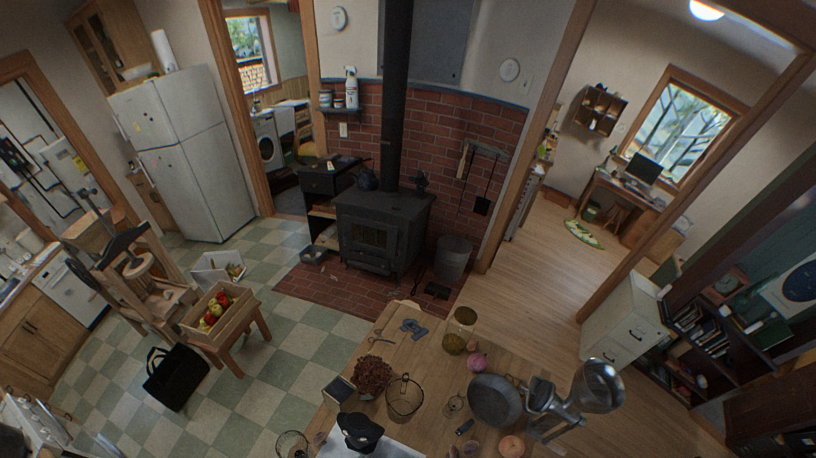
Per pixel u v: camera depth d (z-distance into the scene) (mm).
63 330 1766
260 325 1797
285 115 2325
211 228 2167
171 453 1747
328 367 1929
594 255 2541
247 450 1758
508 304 2154
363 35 754
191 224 2170
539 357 1999
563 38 500
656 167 1763
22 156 1353
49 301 1506
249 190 2225
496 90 853
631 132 1637
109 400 1873
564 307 2191
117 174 1616
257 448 1762
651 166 1789
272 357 1955
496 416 851
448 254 1913
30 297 1332
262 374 1915
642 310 1320
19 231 1134
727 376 1374
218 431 1793
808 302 712
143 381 1916
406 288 2165
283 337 2007
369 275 2209
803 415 1054
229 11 1115
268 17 1380
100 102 1043
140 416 1828
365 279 2193
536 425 794
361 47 821
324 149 1602
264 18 1377
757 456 1673
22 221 1150
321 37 793
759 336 1031
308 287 2164
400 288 2164
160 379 1713
